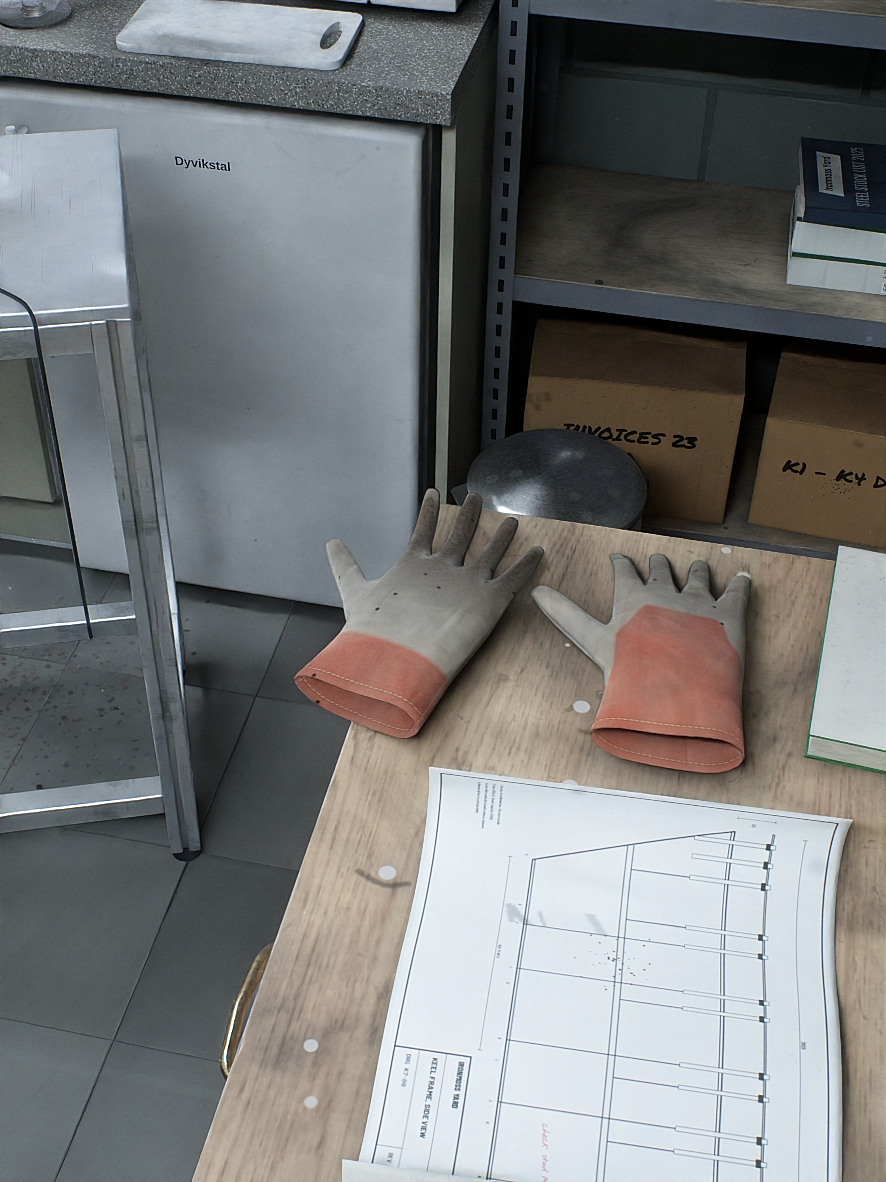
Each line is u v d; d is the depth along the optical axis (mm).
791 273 2283
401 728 1253
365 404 2206
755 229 2409
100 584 2571
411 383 2167
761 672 1316
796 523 2535
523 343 2794
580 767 1235
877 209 2203
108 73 1931
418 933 1113
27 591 2555
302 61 1894
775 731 1267
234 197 2032
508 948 1104
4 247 1652
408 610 1297
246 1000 1165
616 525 2137
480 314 2363
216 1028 1972
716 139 2481
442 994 1069
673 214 2439
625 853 1150
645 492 2193
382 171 1964
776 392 2467
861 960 1108
